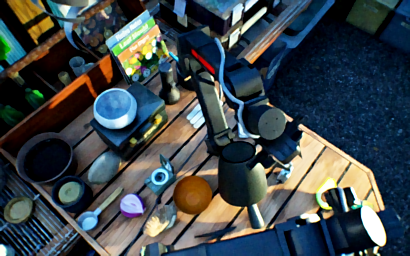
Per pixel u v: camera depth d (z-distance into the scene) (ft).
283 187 3.247
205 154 3.413
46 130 3.337
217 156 3.391
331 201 2.042
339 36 7.817
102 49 3.797
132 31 3.479
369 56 7.503
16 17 3.089
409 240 5.553
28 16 3.125
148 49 3.714
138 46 3.586
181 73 3.889
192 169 3.331
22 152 3.090
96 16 3.644
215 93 2.818
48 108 3.170
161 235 3.015
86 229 3.007
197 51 2.313
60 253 3.056
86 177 3.280
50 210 3.261
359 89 7.058
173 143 3.472
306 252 1.476
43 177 3.079
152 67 3.886
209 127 2.975
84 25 3.582
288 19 4.446
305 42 7.707
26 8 3.060
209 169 3.333
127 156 3.279
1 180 3.156
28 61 2.971
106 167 3.017
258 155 2.249
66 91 3.230
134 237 3.003
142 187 3.236
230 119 3.621
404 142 6.435
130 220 3.078
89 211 3.115
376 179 6.079
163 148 3.442
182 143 3.473
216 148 3.020
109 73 3.609
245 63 2.011
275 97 6.922
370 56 7.507
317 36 7.788
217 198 3.186
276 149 1.969
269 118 1.843
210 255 1.531
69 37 2.665
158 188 3.160
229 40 3.891
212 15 3.561
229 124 3.590
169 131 3.541
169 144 3.466
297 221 1.594
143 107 3.171
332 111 6.795
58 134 3.176
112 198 3.125
